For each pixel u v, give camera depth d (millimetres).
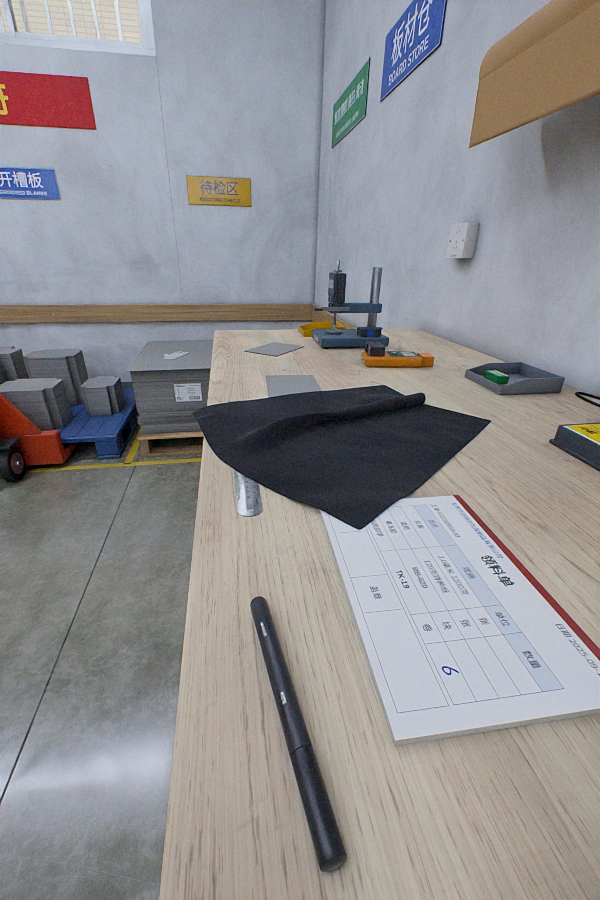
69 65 2152
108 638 1191
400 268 1497
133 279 2703
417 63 1259
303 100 2404
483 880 153
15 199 2386
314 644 247
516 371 825
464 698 212
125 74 2210
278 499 393
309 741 188
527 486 424
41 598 1323
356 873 154
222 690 219
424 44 1210
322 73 2358
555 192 783
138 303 2779
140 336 2885
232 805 173
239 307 2889
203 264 2734
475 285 1055
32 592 1345
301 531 348
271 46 2261
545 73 607
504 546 325
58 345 2816
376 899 148
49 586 1371
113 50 2179
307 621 262
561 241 777
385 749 194
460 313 1132
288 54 2290
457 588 283
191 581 293
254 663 234
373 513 361
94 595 1340
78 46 2147
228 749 193
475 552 318
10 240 2478
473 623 256
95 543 1580
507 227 922
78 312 2720
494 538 334
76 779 868
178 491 1937
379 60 1554
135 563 1483
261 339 1134
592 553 328
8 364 2413
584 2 530
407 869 156
